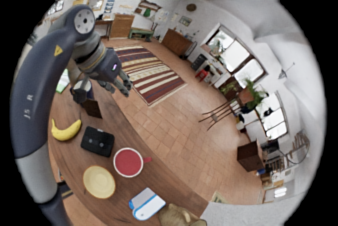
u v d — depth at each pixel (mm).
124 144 308
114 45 2080
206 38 2758
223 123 2631
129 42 2517
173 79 2409
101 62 116
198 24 2474
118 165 192
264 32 800
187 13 2335
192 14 2268
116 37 2250
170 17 2841
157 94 1870
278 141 2224
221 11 1532
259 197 2026
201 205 293
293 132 1315
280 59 986
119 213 163
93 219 348
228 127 2702
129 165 205
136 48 2460
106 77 143
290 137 1486
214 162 1724
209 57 3109
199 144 1766
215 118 1918
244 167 2171
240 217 118
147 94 1750
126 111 1394
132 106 1485
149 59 2411
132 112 1437
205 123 2164
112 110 342
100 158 240
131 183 249
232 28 1794
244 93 1212
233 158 2123
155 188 275
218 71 2895
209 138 1990
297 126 1082
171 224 135
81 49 70
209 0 1309
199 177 1400
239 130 3145
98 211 128
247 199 1598
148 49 2751
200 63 3202
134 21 2225
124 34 2365
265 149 2744
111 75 150
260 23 628
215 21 1999
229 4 872
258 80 2370
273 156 2431
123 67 1799
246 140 3200
